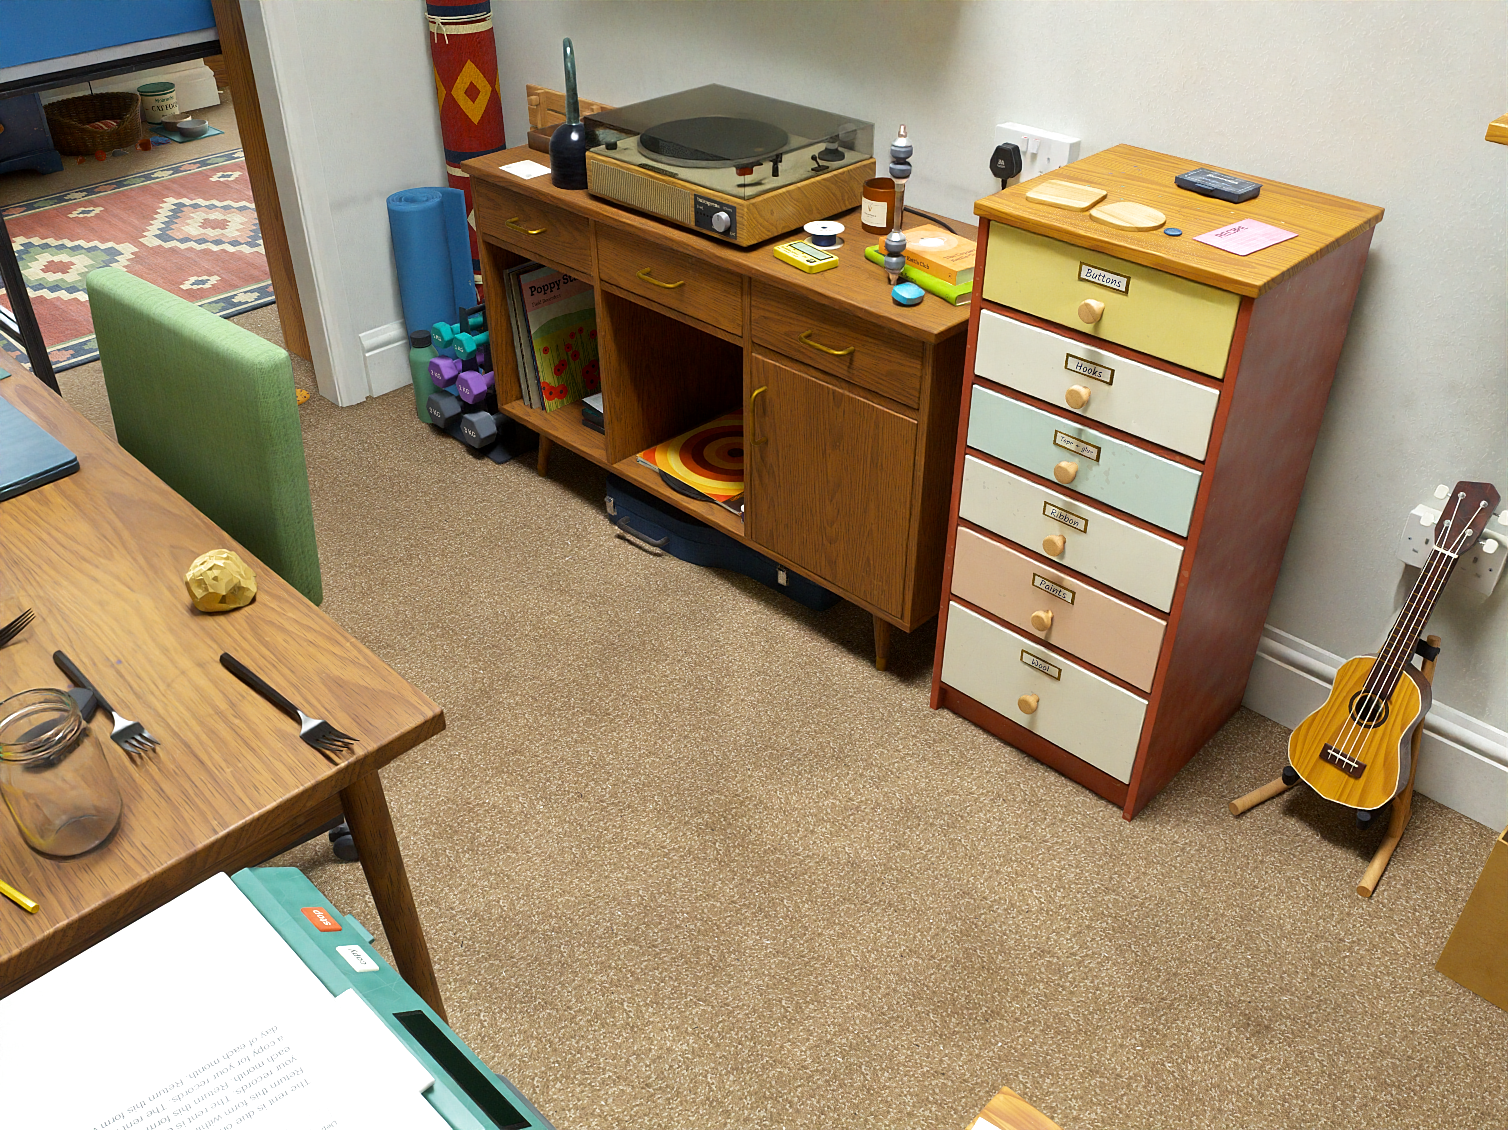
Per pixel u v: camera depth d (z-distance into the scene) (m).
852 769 2.121
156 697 1.143
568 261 2.429
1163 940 1.825
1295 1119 1.588
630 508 2.672
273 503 1.415
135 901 0.968
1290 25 1.733
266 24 2.670
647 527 2.659
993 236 1.735
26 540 1.357
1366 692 1.871
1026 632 2.010
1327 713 1.914
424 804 2.052
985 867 1.942
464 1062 0.828
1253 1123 1.584
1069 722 2.020
